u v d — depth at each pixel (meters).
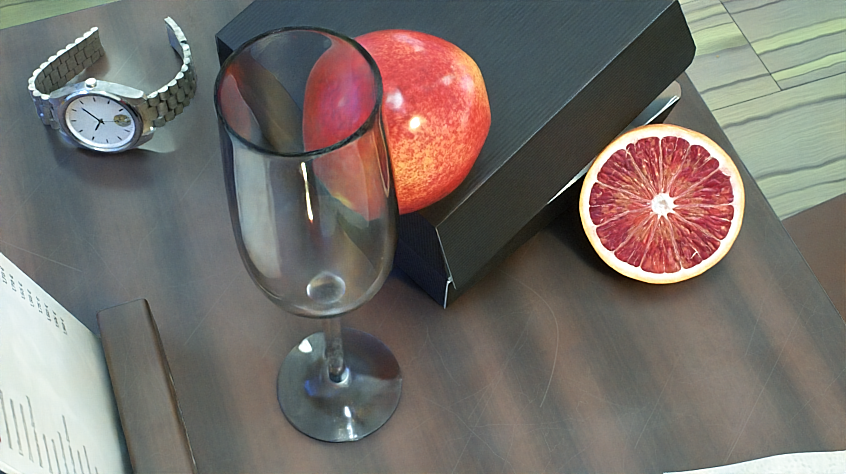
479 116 0.458
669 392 0.544
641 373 0.549
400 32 0.462
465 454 0.527
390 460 0.525
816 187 1.523
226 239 0.588
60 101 0.590
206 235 0.589
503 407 0.539
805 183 1.527
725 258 0.584
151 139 0.622
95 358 0.521
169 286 0.573
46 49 0.656
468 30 0.534
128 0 0.677
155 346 0.522
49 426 0.436
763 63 1.639
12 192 0.603
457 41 0.533
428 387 0.545
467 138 0.454
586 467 0.524
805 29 1.674
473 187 0.501
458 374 0.548
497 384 0.546
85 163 0.613
